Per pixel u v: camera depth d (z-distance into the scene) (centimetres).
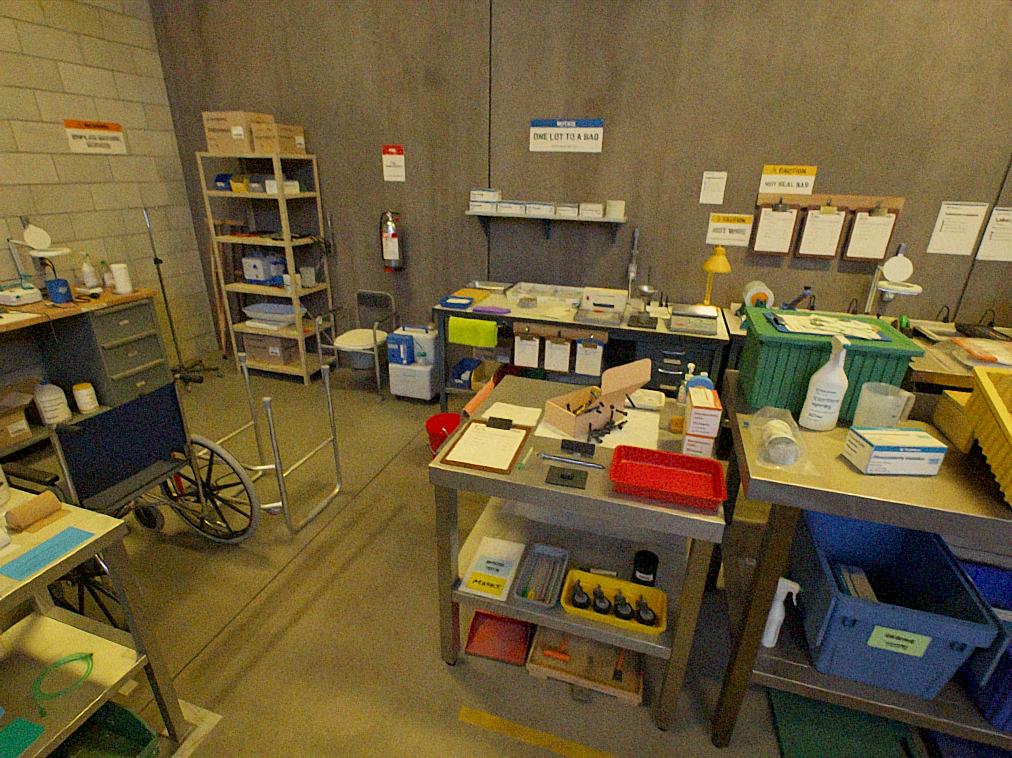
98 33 370.1
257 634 204.2
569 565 189.5
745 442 144.3
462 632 207.5
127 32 389.1
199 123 427.5
